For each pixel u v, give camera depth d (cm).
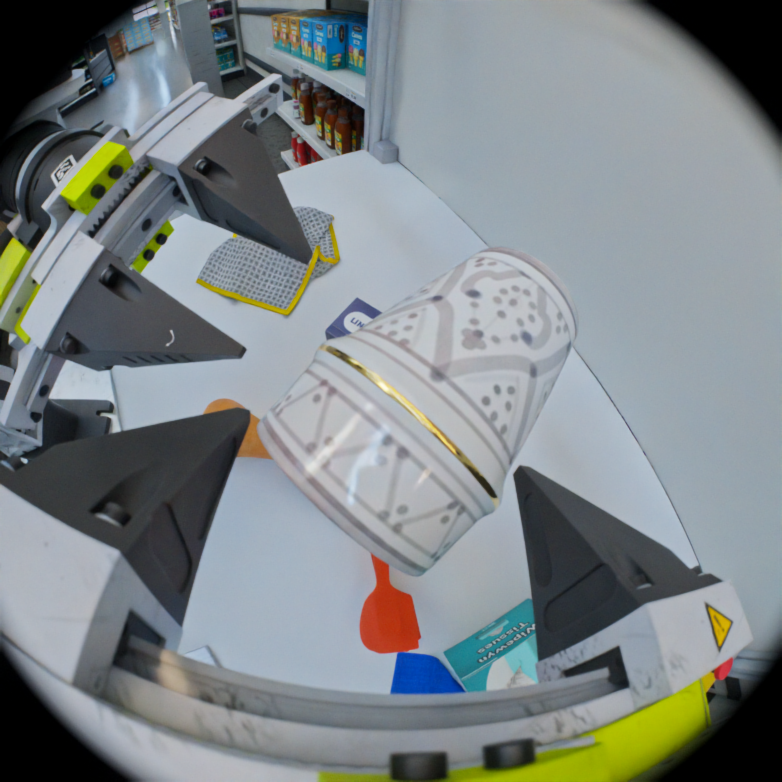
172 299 10.0
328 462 8.2
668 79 14.8
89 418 36.2
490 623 33.0
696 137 16.6
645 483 40.3
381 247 51.6
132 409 39.2
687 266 25.3
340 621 32.5
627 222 29.5
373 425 8.4
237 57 249.6
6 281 7.0
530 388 10.0
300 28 77.0
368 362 8.9
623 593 5.2
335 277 48.8
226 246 47.0
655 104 17.9
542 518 8.8
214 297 46.4
